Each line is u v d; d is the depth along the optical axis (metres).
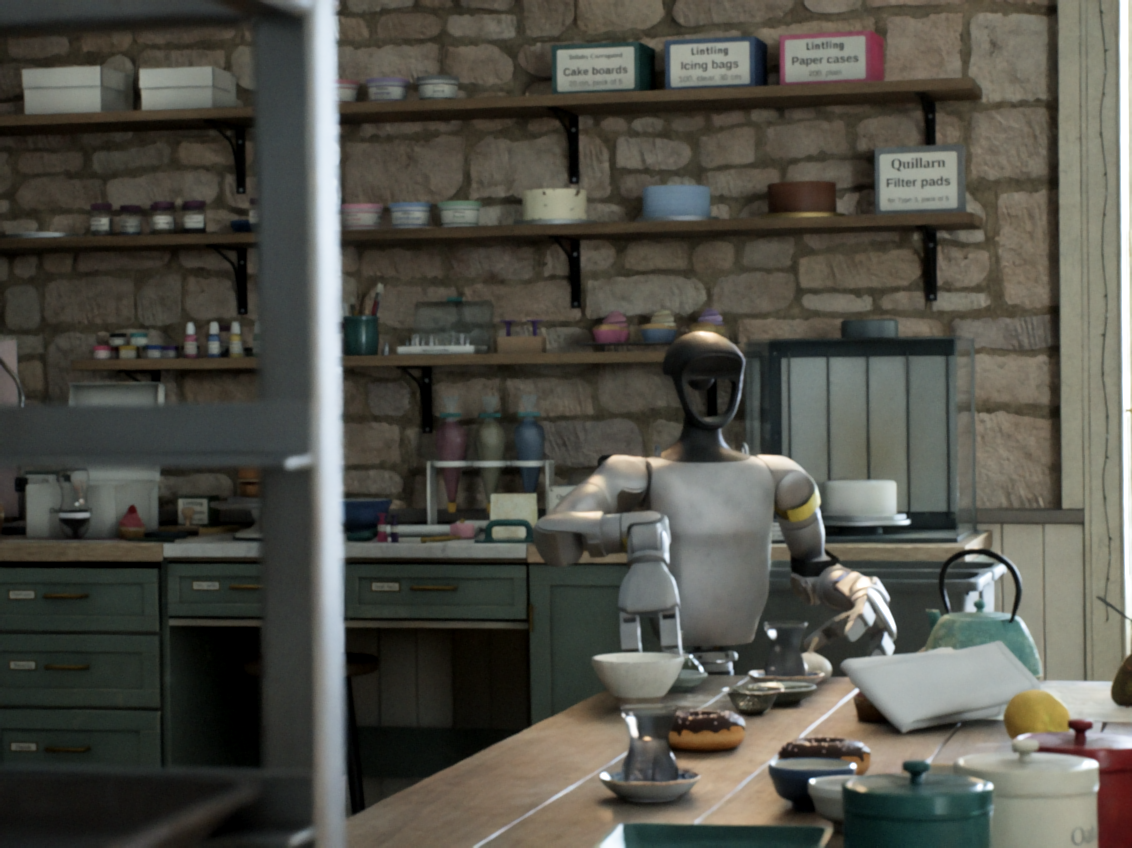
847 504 5.801
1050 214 6.208
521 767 3.099
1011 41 6.224
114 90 6.606
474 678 6.504
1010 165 6.231
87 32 1.012
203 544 5.972
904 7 6.285
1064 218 6.128
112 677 6.049
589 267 6.473
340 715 0.996
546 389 6.500
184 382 6.740
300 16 0.976
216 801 0.924
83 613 6.064
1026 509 6.177
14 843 0.943
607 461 4.108
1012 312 6.230
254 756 6.544
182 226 6.590
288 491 0.980
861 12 6.310
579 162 6.482
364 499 6.476
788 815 2.735
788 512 4.214
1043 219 6.213
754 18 6.370
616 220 6.458
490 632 6.499
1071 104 6.121
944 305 6.264
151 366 6.479
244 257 6.673
